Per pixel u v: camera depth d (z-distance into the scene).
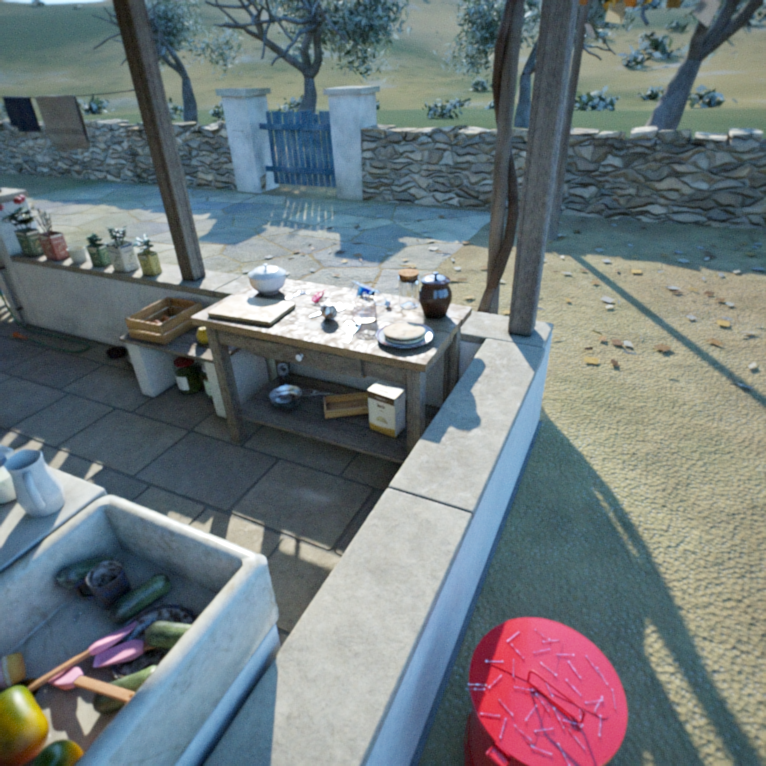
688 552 2.200
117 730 0.852
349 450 2.846
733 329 3.954
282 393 2.969
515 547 2.250
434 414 2.799
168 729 0.946
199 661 0.990
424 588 1.365
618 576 2.109
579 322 4.141
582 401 3.189
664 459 2.709
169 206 3.179
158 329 3.035
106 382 3.553
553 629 1.439
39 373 3.689
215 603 1.050
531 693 1.292
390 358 2.119
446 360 2.628
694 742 1.592
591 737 1.207
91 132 9.856
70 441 2.993
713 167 6.006
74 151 10.339
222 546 1.175
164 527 1.232
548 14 1.914
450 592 1.582
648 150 6.203
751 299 4.422
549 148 2.129
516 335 2.602
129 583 1.254
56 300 4.062
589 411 3.097
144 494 2.597
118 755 0.842
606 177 6.551
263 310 2.511
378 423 2.654
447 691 1.744
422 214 7.235
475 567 1.941
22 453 1.258
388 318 2.440
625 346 3.776
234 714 1.148
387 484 2.605
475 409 2.060
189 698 0.985
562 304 4.454
